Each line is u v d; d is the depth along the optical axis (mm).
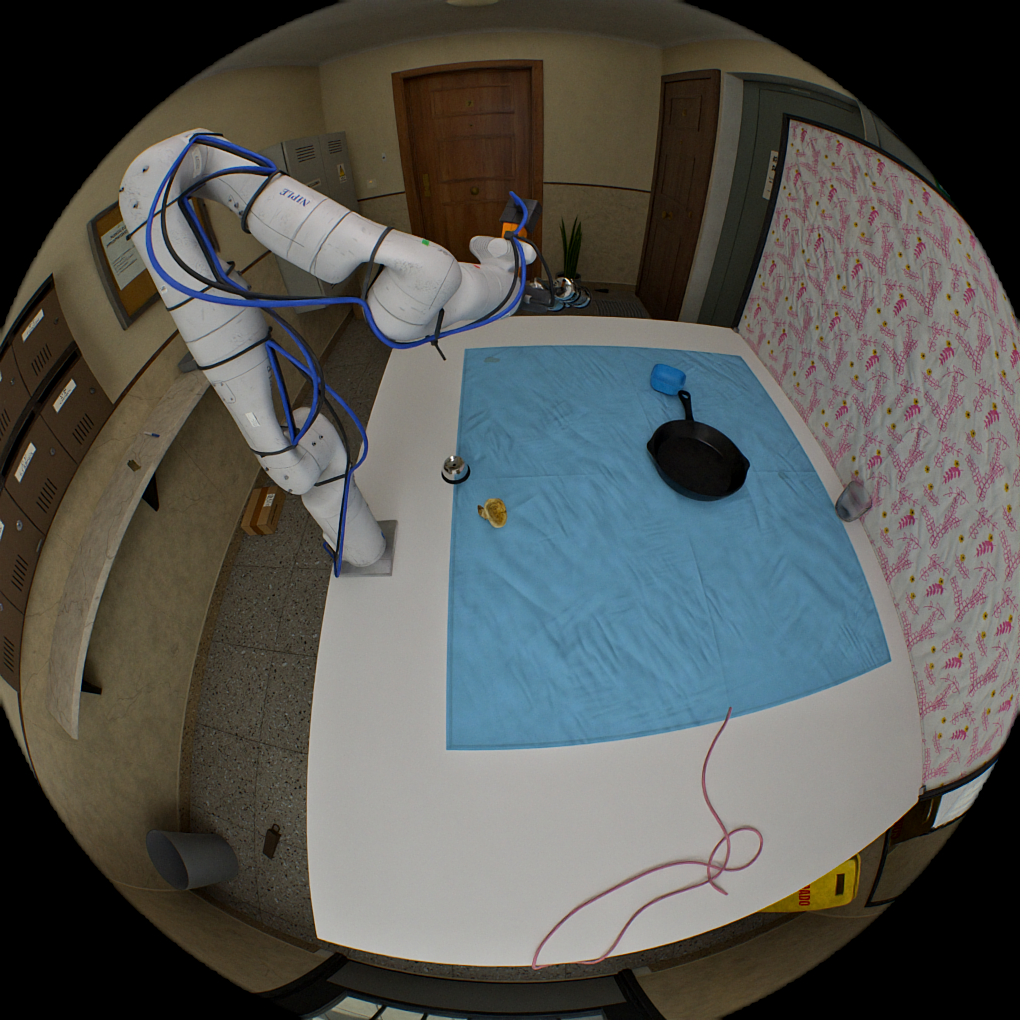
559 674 599
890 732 448
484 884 405
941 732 347
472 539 747
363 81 1369
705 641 615
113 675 770
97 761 535
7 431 277
